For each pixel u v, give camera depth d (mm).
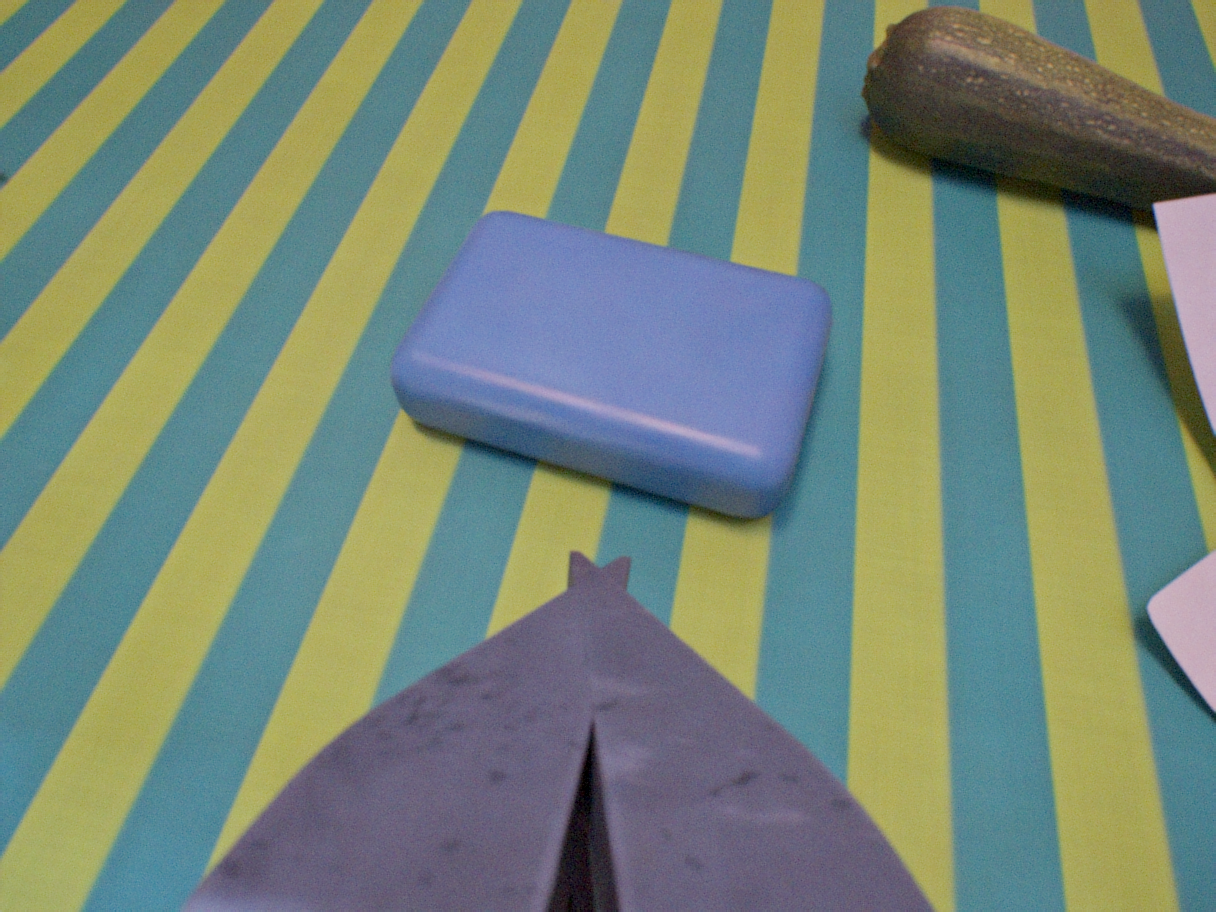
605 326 181
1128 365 204
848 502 184
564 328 180
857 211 237
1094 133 215
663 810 56
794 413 169
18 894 143
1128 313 214
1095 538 178
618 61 282
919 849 144
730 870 50
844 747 154
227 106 271
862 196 241
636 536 180
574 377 173
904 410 198
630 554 177
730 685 75
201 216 241
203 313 219
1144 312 214
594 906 79
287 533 182
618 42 288
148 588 175
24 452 195
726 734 66
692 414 167
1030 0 298
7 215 242
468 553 178
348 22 299
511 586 174
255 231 237
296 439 196
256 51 289
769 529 180
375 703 160
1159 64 275
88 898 143
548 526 182
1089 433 193
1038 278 221
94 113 270
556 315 183
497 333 180
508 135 260
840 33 289
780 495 169
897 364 205
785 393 170
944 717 157
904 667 163
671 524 181
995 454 190
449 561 177
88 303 222
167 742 157
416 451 193
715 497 171
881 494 185
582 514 183
